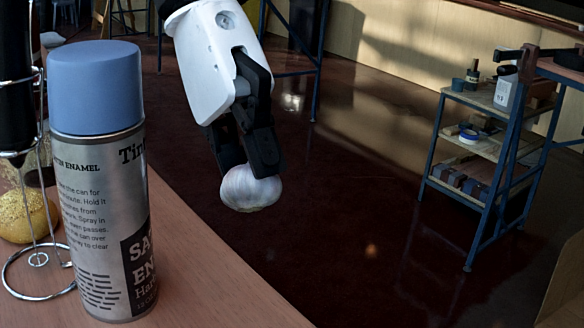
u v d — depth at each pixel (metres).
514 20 4.014
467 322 1.810
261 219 2.414
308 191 2.726
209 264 0.408
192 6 0.404
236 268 0.408
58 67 0.244
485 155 2.342
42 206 0.404
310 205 2.587
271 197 0.411
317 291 1.947
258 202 0.412
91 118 0.256
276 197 0.415
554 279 1.710
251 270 0.407
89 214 0.282
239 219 2.394
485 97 2.390
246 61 0.388
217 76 0.394
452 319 1.826
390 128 3.781
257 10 6.603
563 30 3.543
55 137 0.265
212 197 2.562
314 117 3.721
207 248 0.429
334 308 1.858
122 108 0.267
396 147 3.436
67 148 0.262
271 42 6.373
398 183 2.918
